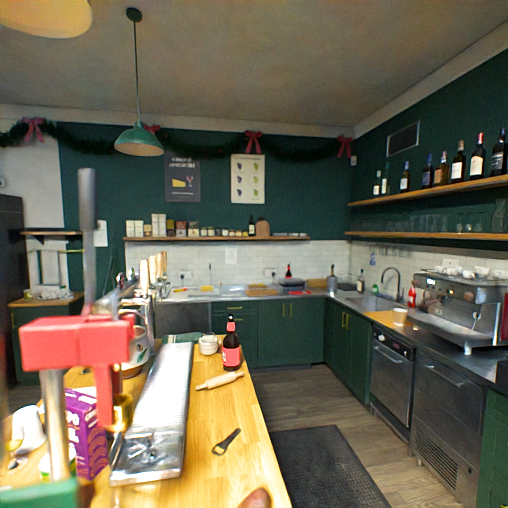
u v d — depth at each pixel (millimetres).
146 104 2889
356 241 3657
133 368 1264
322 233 3720
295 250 3671
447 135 2283
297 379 3045
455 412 1594
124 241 3311
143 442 851
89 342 473
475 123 2048
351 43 1941
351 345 2668
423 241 2553
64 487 281
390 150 2977
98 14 1682
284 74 2329
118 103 2867
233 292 3202
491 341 1602
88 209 502
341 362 2876
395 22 1744
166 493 729
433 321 1889
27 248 3145
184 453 859
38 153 3059
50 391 484
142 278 964
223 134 3364
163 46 1975
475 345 1586
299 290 3310
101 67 2231
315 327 3176
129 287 1091
